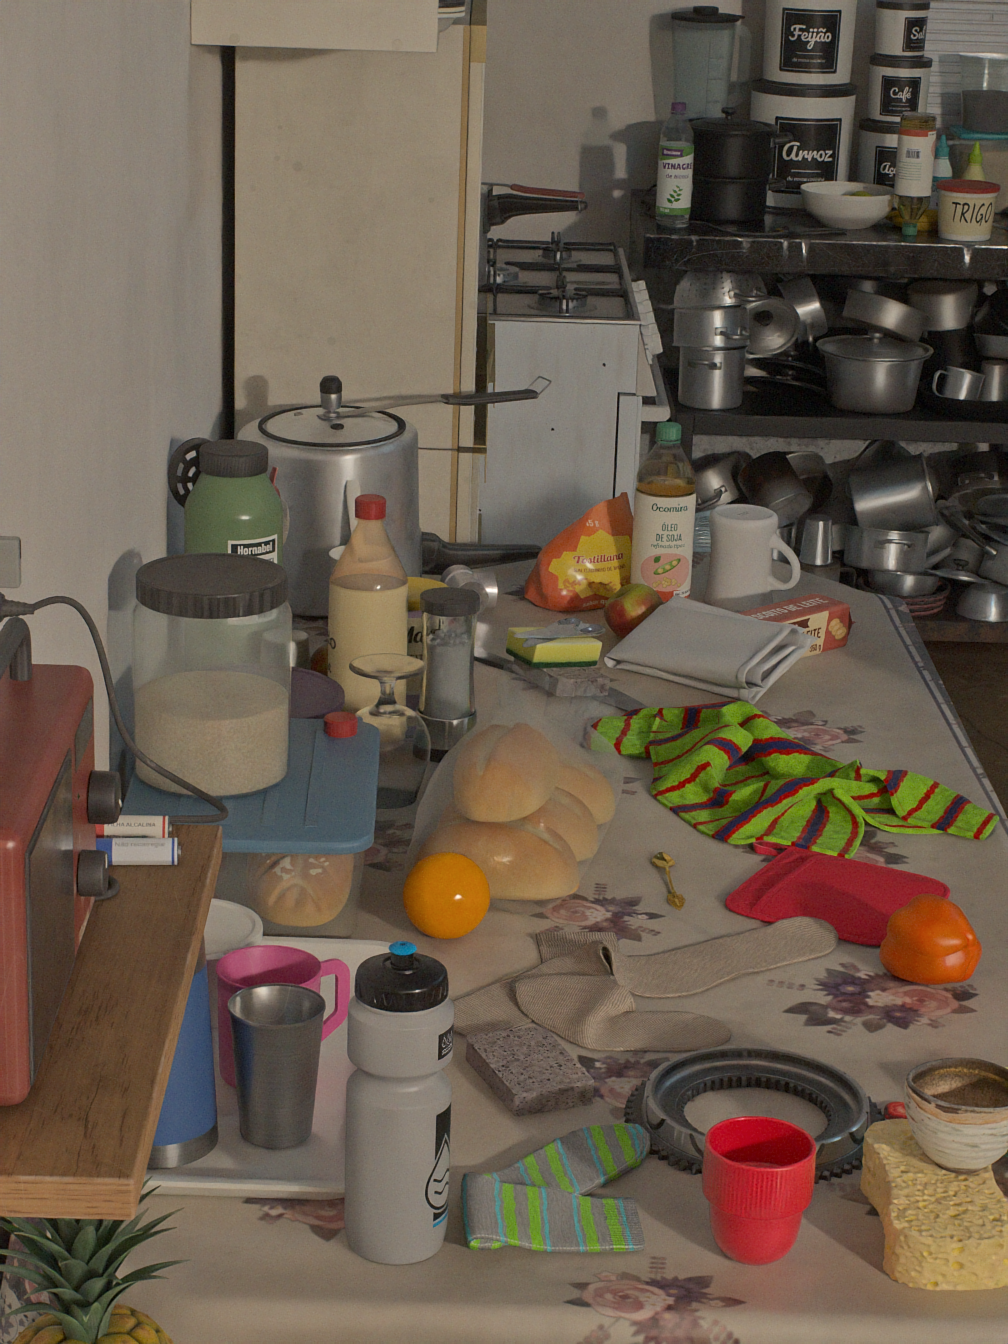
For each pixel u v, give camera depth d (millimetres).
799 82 5813
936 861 2725
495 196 4887
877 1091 2255
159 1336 1557
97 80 2383
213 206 3464
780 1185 1946
